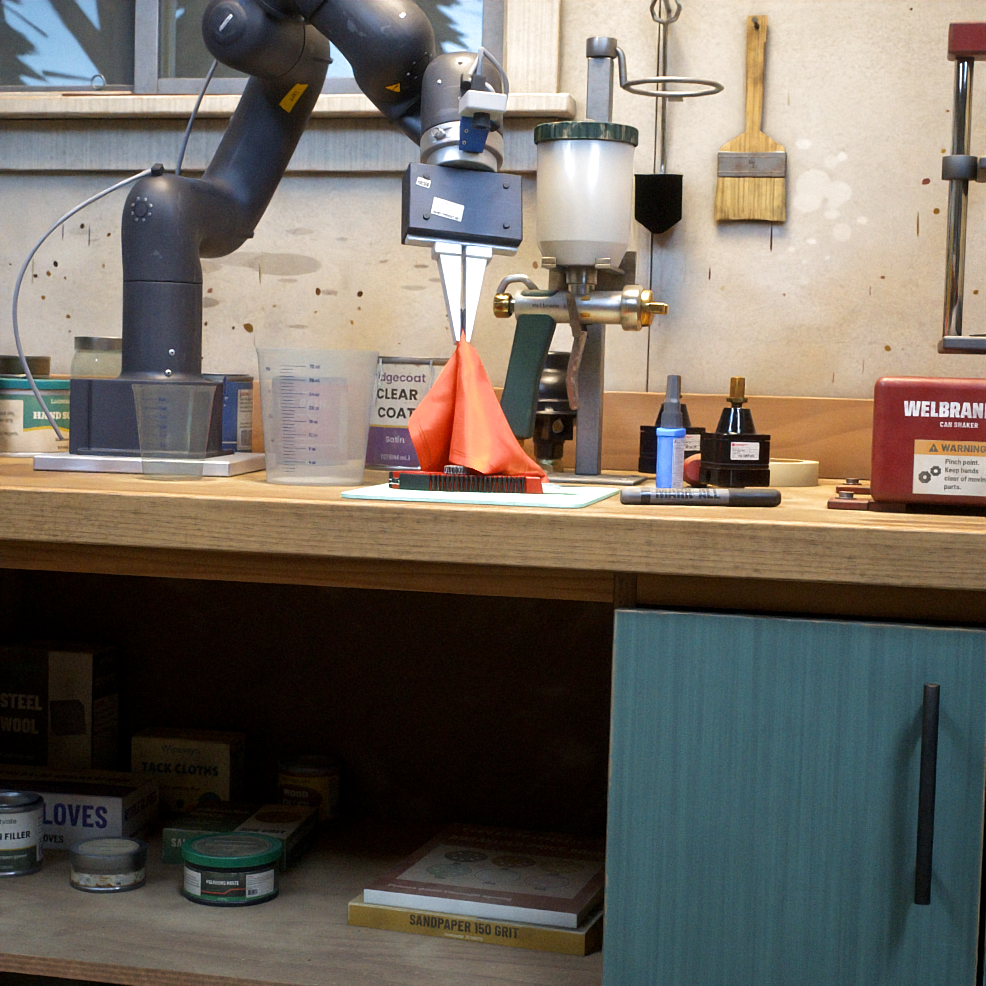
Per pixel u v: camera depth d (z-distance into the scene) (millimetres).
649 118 2038
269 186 1888
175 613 2171
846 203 1996
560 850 1873
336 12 1690
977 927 1393
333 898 1802
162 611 2175
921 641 1389
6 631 2177
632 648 1439
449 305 1614
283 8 1738
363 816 2134
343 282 2128
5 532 1522
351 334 2130
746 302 2026
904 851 1402
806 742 1413
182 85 2257
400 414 1900
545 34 2045
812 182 2002
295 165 2119
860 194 1992
